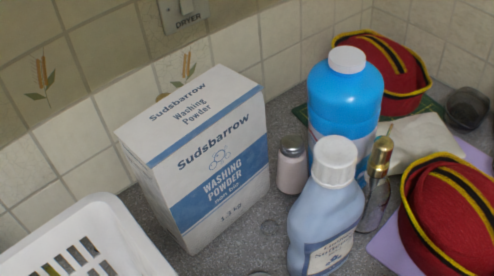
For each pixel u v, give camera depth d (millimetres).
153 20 526
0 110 430
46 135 503
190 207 497
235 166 529
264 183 622
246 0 621
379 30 910
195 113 462
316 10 755
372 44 751
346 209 411
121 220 379
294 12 715
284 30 726
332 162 354
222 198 545
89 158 582
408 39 848
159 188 434
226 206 565
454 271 446
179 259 567
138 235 365
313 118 531
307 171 674
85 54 481
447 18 724
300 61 816
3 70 406
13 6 373
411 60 747
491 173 621
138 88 577
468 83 765
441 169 531
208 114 459
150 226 614
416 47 841
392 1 824
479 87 743
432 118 721
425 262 493
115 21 485
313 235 412
